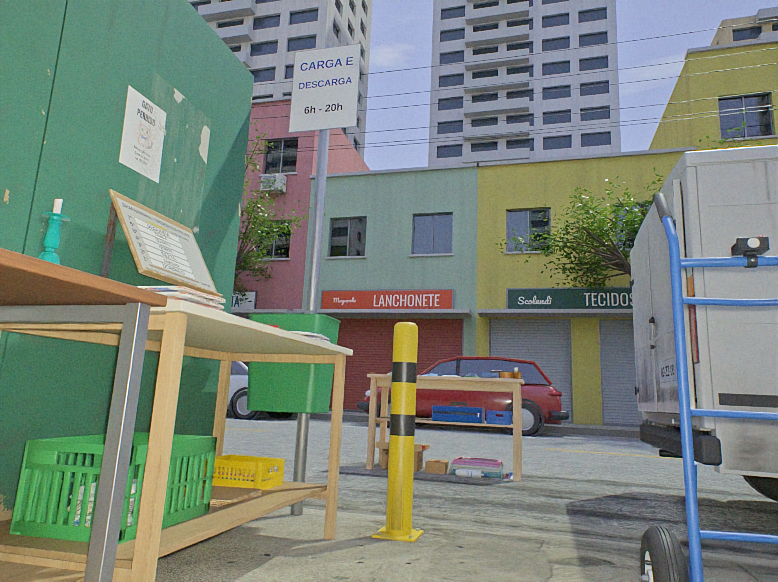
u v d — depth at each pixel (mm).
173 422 1259
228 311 2645
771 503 3691
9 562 1146
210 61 2532
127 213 1880
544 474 4586
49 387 1689
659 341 3256
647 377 3641
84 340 1715
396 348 2436
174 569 1764
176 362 1271
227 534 2215
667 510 3213
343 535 2272
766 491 3675
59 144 1736
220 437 2414
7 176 1568
